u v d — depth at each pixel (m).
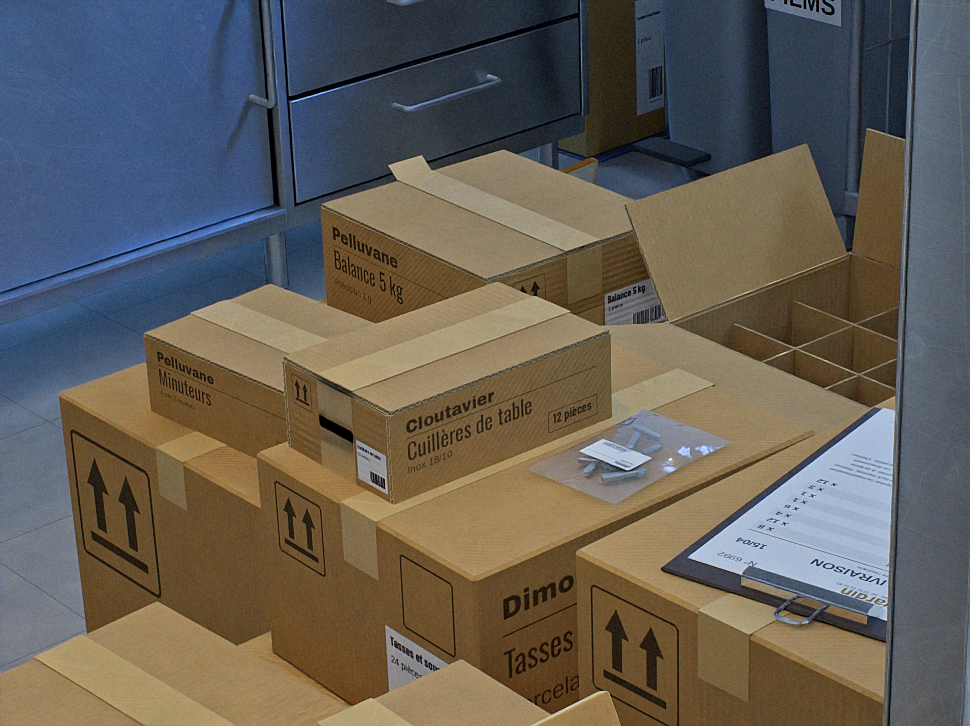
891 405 1.988
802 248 2.561
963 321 1.233
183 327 2.498
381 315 2.666
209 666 1.940
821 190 2.591
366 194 2.722
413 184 2.742
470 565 1.892
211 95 4.024
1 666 3.207
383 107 4.248
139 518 2.522
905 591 1.324
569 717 0.955
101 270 3.948
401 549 1.943
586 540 1.941
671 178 4.808
